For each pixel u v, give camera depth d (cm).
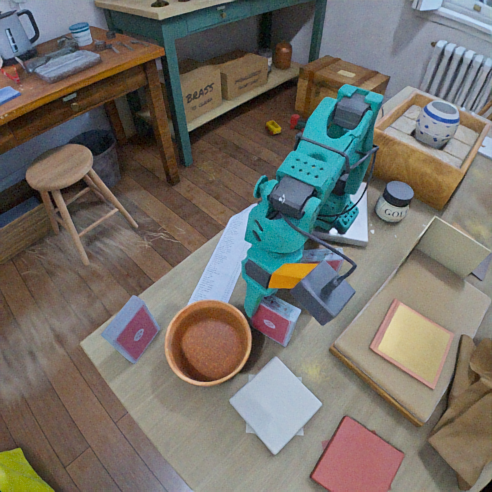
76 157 124.9
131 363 40.4
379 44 196.1
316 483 31.4
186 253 147.4
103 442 96.7
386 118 61.1
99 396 106.5
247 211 58.0
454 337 38.9
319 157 30.2
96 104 118.3
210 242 53.4
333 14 204.8
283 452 33.6
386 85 197.8
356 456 31.9
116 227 158.6
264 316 38.3
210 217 162.3
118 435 98.4
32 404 103.4
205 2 130.2
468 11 151.6
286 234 29.1
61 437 96.9
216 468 32.6
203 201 170.1
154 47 121.8
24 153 164.7
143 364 40.3
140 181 181.5
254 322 41.8
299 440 34.4
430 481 30.4
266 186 28.3
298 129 215.3
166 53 135.5
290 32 237.9
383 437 34.1
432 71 168.9
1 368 111.3
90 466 91.6
